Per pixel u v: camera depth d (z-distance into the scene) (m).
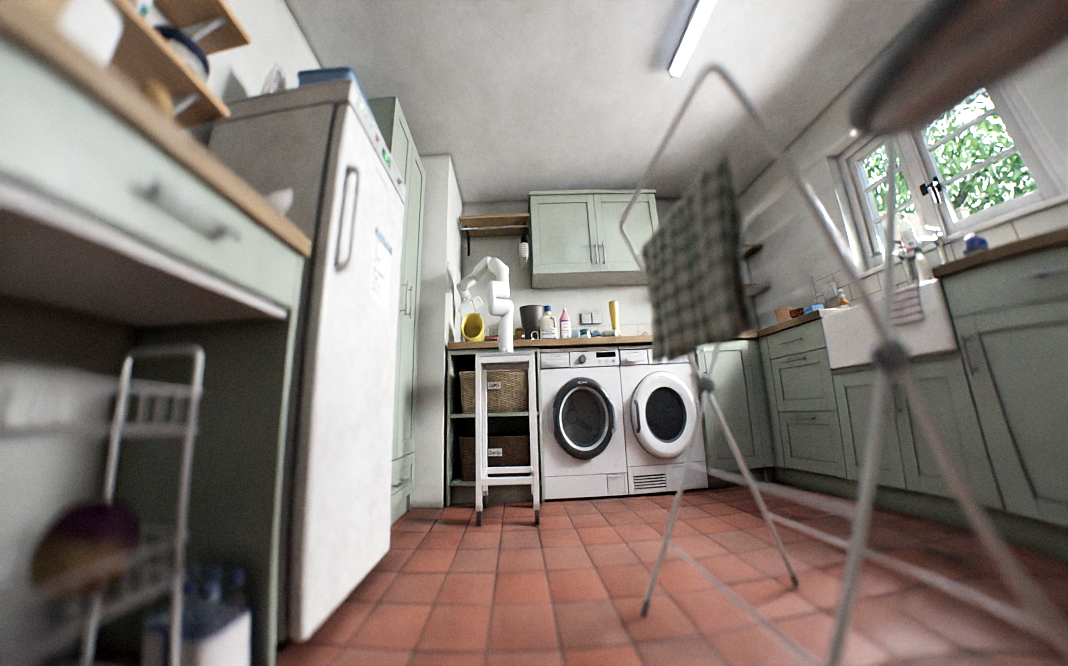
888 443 1.201
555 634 0.769
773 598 0.796
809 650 0.592
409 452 1.801
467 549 1.308
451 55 1.667
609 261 2.519
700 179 0.620
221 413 0.703
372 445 1.081
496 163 2.491
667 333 0.769
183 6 0.764
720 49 1.603
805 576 0.867
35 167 0.272
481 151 2.363
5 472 0.492
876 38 1.393
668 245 0.783
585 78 1.818
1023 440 0.790
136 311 0.629
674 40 1.582
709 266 0.585
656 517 1.554
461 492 1.994
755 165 2.472
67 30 0.350
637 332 2.702
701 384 0.927
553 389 2.071
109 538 0.371
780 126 2.068
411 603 0.919
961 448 0.929
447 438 1.995
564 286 2.782
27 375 0.522
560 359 2.102
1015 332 0.799
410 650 0.722
